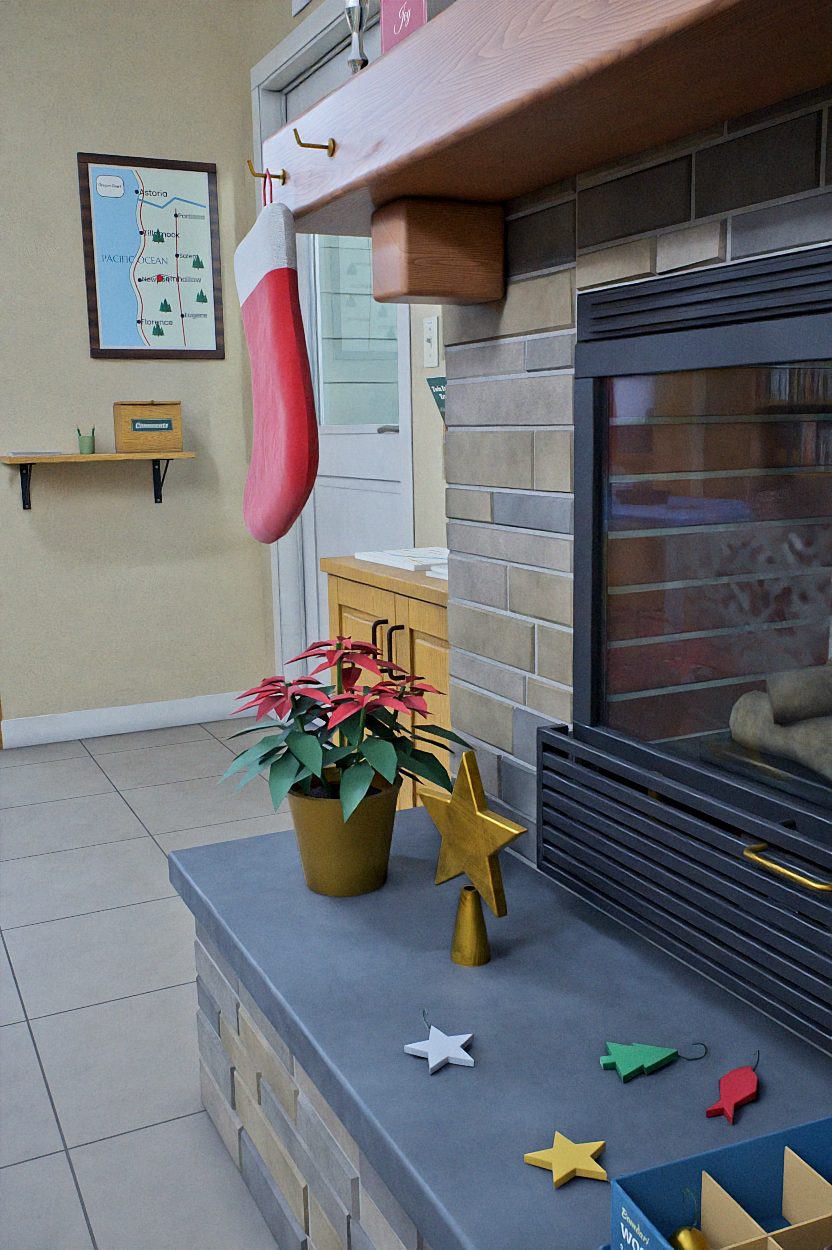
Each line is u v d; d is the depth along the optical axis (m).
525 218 1.446
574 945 1.345
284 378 1.516
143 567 3.809
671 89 0.981
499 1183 0.926
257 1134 1.462
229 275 3.788
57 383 3.602
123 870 2.654
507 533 1.556
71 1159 1.603
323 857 1.484
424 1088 1.061
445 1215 0.893
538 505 1.478
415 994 1.237
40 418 3.595
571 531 1.419
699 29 0.831
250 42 3.588
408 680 1.527
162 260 3.672
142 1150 1.620
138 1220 1.477
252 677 4.038
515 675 1.576
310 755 1.399
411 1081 1.073
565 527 1.426
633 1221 0.782
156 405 3.580
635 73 0.933
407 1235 1.026
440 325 2.631
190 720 3.954
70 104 3.496
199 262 3.724
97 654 3.786
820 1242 0.785
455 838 1.301
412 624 2.171
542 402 1.448
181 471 3.817
